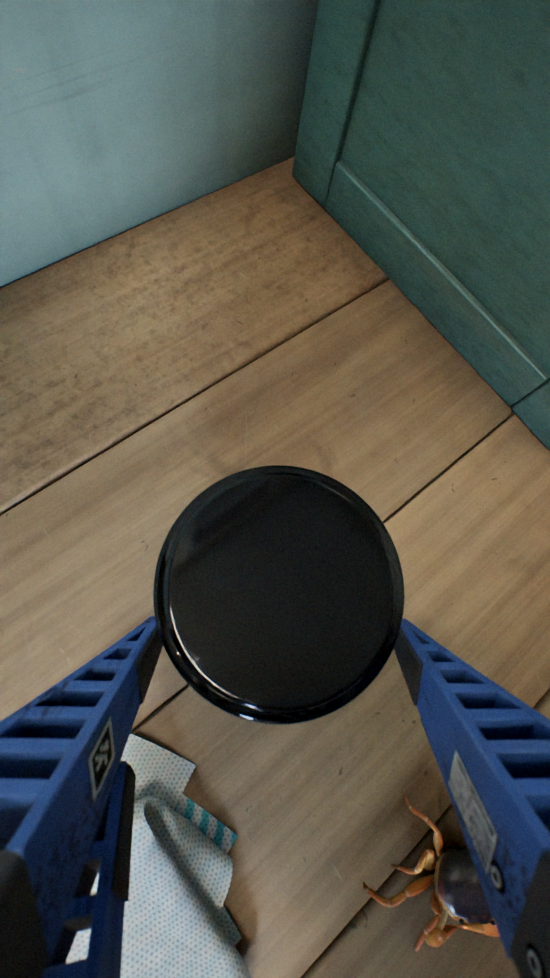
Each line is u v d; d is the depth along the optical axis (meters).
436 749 0.110
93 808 0.091
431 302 0.313
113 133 0.254
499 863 0.079
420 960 0.209
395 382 0.306
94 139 0.250
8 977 0.061
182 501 0.259
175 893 0.185
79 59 0.214
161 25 0.224
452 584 0.268
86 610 0.234
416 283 0.313
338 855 0.217
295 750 0.229
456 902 0.198
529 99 0.200
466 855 0.211
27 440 0.256
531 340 0.273
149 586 0.242
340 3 0.236
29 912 0.066
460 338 0.311
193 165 0.306
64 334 0.280
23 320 0.279
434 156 0.252
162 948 0.183
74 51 0.210
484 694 0.108
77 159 0.252
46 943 0.072
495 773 0.082
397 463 0.287
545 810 0.078
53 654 0.226
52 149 0.239
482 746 0.089
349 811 0.224
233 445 0.274
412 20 0.219
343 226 0.337
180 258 0.310
